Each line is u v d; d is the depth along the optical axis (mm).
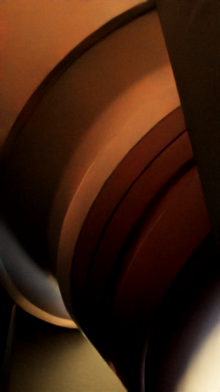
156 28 95
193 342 82
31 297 108
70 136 94
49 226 98
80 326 98
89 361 117
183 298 80
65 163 95
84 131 94
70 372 115
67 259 93
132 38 94
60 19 95
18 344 115
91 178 90
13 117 94
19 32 97
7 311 1862
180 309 81
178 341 82
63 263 94
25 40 96
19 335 116
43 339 117
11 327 117
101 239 88
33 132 95
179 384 85
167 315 81
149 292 82
